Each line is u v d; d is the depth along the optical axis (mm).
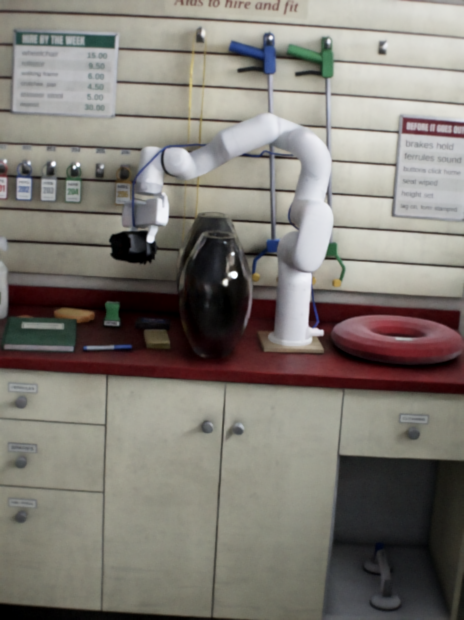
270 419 3517
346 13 3730
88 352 3535
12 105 3797
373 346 3572
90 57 3760
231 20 3746
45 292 3962
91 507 3587
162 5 3723
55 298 3967
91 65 3766
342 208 3887
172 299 3968
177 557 3628
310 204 3532
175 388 3493
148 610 3674
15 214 3890
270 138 3563
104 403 3505
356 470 4128
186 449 3540
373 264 3933
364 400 3503
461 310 3995
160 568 3637
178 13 3730
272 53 3712
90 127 3820
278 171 3857
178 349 3614
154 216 3533
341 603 3774
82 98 3792
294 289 3639
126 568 3638
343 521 4176
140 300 3969
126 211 3669
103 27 3740
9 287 3957
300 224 3532
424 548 4177
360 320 3762
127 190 3842
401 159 3843
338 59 3767
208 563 3633
